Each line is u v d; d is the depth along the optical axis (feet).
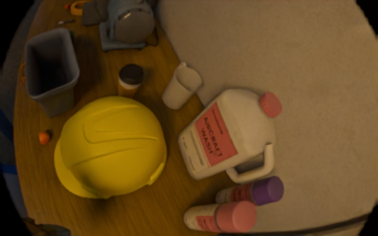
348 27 0.743
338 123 0.998
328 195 1.097
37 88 0.943
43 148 1.034
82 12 1.658
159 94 1.835
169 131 1.692
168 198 1.385
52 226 0.501
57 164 1.038
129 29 1.454
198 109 1.987
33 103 1.109
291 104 1.312
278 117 1.437
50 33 1.011
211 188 1.610
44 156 1.014
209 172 1.363
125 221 1.129
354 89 0.843
